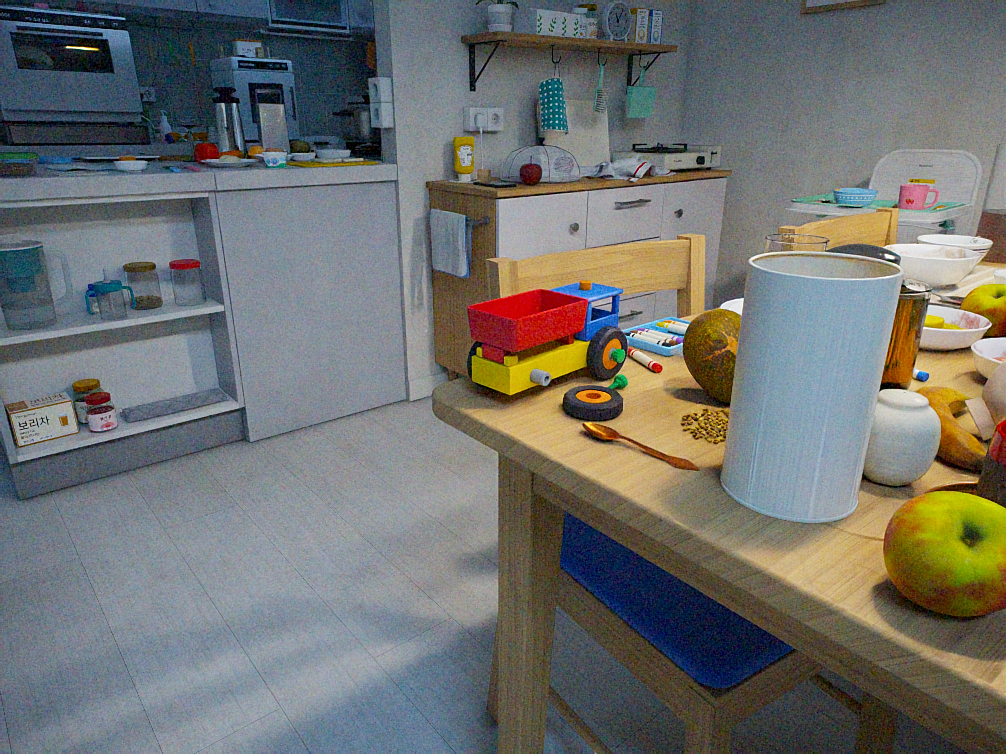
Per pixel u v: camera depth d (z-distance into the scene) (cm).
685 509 53.6
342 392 249.6
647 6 288.6
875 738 105.4
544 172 257.2
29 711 130.3
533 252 233.4
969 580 39.5
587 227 246.1
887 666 41.5
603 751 100.1
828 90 269.0
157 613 154.4
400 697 132.0
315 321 235.6
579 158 282.8
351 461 220.4
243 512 192.6
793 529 51.1
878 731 104.7
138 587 162.8
